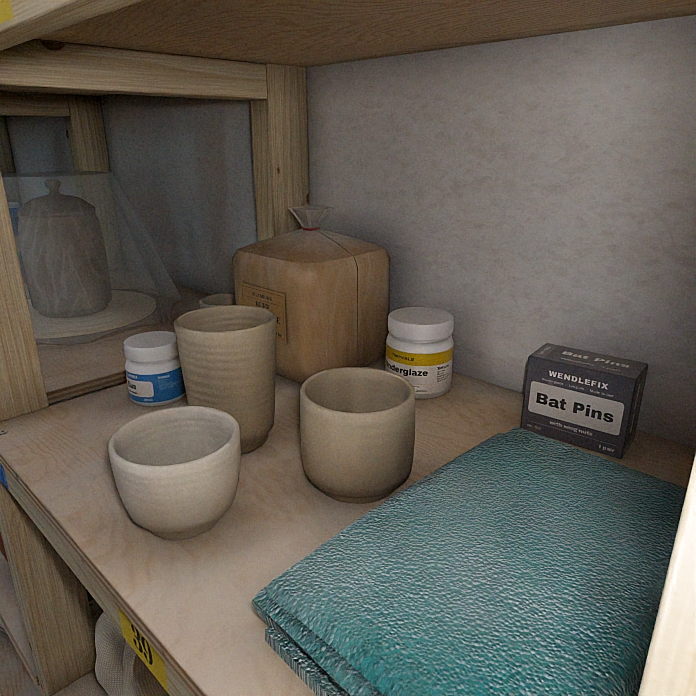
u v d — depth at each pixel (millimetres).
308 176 767
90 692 680
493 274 607
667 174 469
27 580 622
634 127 478
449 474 402
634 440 517
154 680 586
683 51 441
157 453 431
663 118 461
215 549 383
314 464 421
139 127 1057
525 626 275
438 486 387
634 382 462
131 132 1083
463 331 653
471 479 395
